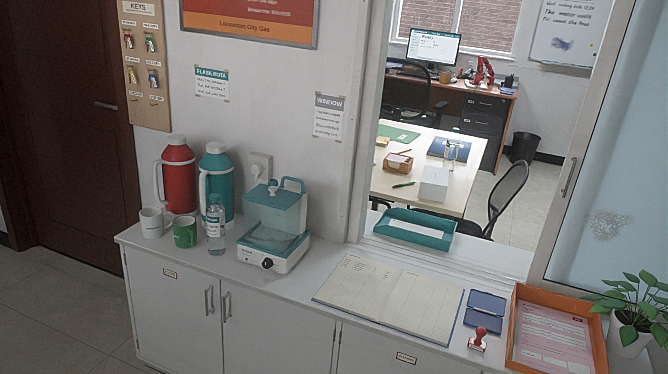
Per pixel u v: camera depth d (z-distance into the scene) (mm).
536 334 1343
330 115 1538
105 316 2223
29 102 2256
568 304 1444
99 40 1930
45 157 2369
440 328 1331
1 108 2310
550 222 1427
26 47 2118
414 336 1307
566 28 4180
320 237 1747
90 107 2102
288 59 1522
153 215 1682
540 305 1472
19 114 2321
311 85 1525
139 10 1656
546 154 4671
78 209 2426
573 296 1488
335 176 1623
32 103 2250
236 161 1767
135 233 1670
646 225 1329
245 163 1754
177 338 1745
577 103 4394
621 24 1162
